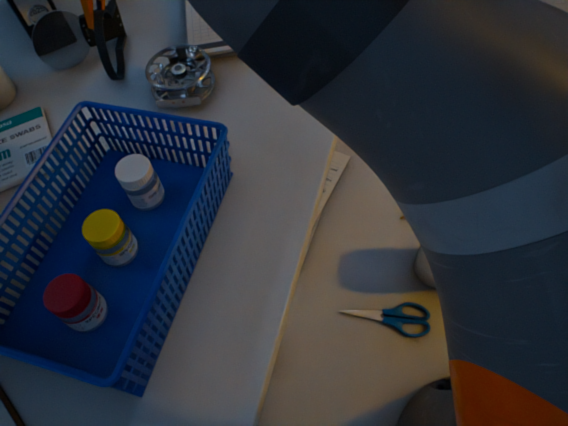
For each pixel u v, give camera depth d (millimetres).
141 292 516
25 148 641
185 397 454
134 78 715
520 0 202
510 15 194
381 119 213
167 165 611
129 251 520
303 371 699
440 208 234
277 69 217
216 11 210
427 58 190
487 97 194
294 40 197
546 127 196
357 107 214
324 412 666
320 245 811
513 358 240
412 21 185
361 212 839
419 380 678
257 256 530
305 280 778
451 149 209
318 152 604
